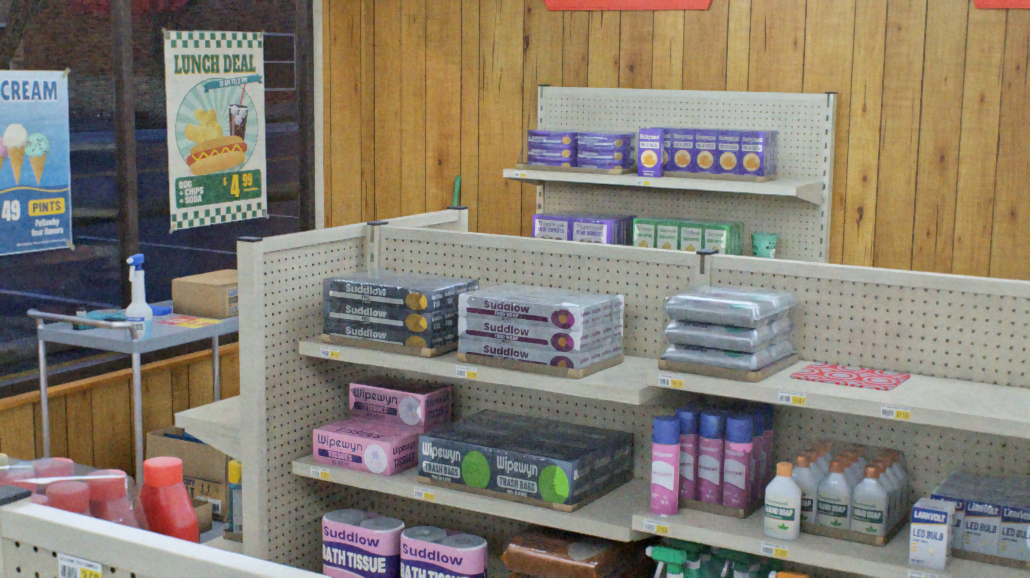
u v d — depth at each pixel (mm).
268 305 3379
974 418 2624
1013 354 2859
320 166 6174
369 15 6296
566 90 5786
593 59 5761
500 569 3579
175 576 1243
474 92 6072
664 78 5613
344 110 6255
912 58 5108
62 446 5049
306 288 3496
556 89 5809
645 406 3304
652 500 2963
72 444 5088
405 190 6327
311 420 3564
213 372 5488
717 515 2966
